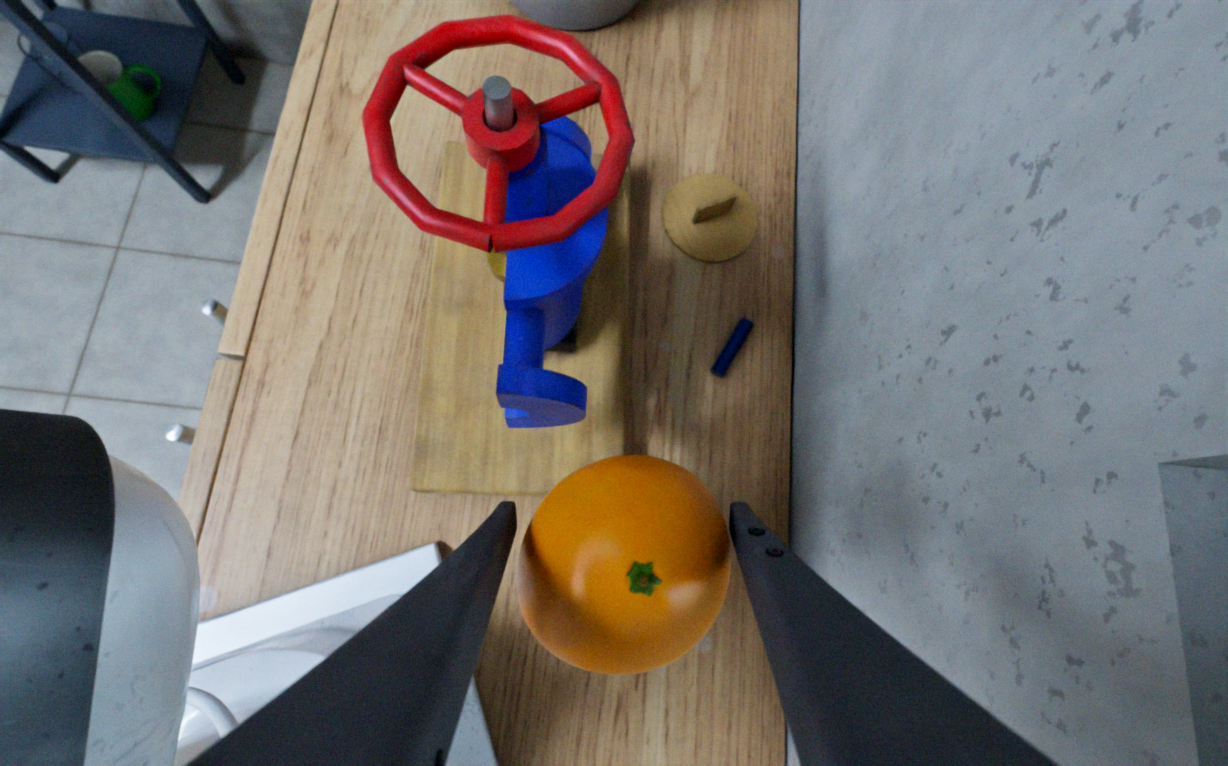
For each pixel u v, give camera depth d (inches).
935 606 9.73
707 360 16.65
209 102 51.27
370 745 2.91
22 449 4.33
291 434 15.04
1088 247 7.59
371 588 14.03
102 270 46.89
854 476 12.87
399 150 17.25
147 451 44.02
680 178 17.97
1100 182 7.53
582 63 9.14
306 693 3.24
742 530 5.14
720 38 19.38
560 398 10.56
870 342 12.85
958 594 9.23
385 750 2.89
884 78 13.61
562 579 4.82
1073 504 7.38
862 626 3.80
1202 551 6.21
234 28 49.50
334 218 16.54
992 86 9.82
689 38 19.26
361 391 15.48
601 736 14.10
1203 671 5.90
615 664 4.94
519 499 15.22
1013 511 8.32
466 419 14.79
